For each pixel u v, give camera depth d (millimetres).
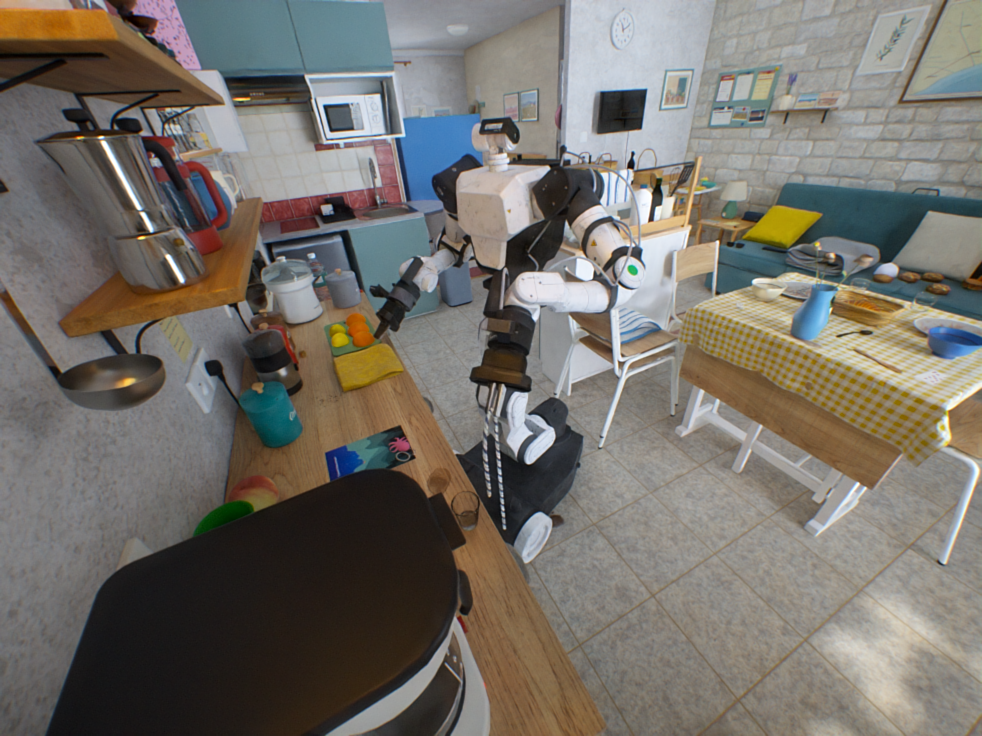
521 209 964
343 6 2418
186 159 1295
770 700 1110
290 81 2479
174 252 517
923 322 1384
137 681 229
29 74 410
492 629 527
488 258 1111
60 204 550
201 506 659
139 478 521
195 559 293
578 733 433
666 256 2169
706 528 1570
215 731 207
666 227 2048
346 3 2417
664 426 2085
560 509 1692
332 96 2908
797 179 3310
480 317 3390
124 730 210
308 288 1385
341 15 2434
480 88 6415
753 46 3311
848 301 1490
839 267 2568
